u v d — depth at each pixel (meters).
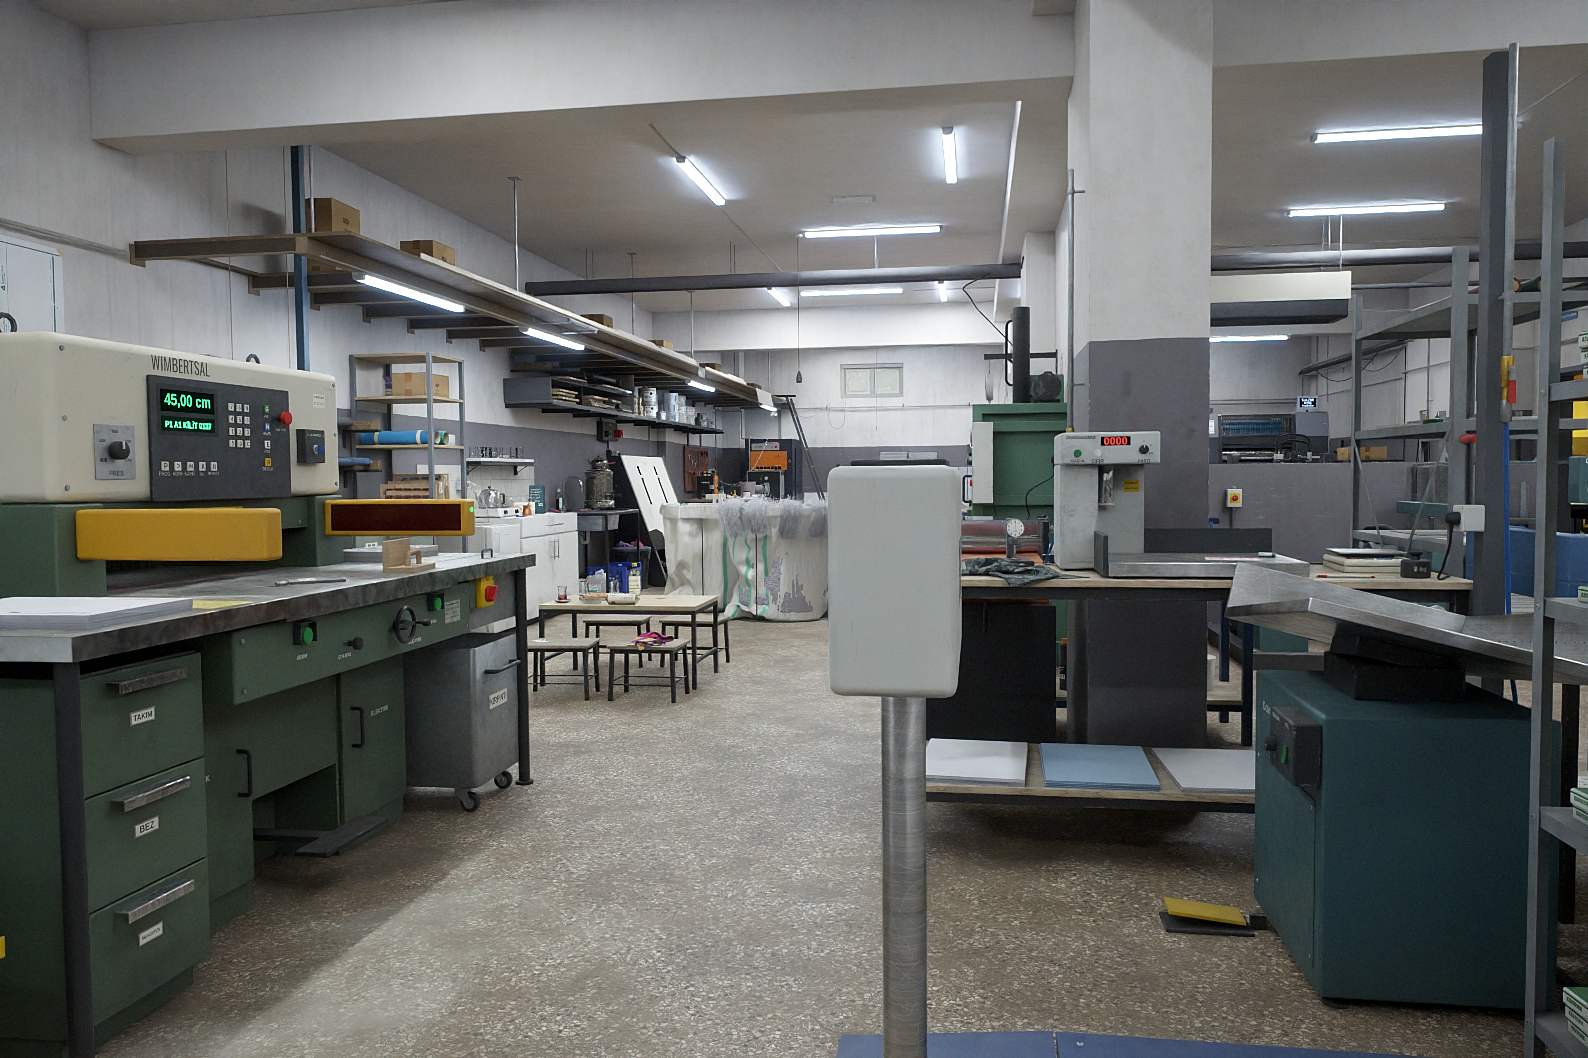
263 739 3.204
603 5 4.876
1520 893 2.416
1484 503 3.054
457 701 3.991
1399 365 13.724
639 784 4.389
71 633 2.192
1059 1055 2.231
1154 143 3.923
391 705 3.871
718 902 3.166
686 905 3.147
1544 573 2.107
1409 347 12.748
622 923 3.024
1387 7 4.378
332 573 3.541
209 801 2.951
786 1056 2.323
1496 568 3.056
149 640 2.347
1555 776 2.393
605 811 4.039
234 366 3.392
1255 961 2.753
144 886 2.469
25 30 4.936
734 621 9.289
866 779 4.432
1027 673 4.228
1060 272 8.130
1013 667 4.236
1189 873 3.361
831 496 0.873
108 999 2.353
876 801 4.132
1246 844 3.618
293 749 3.345
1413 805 2.442
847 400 18.518
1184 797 3.314
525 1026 2.461
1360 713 2.481
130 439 2.968
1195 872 3.369
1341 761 2.461
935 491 0.858
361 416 7.633
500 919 3.059
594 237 9.928
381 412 7.890
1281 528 8.256
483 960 2.800
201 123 5.206
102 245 5.305
